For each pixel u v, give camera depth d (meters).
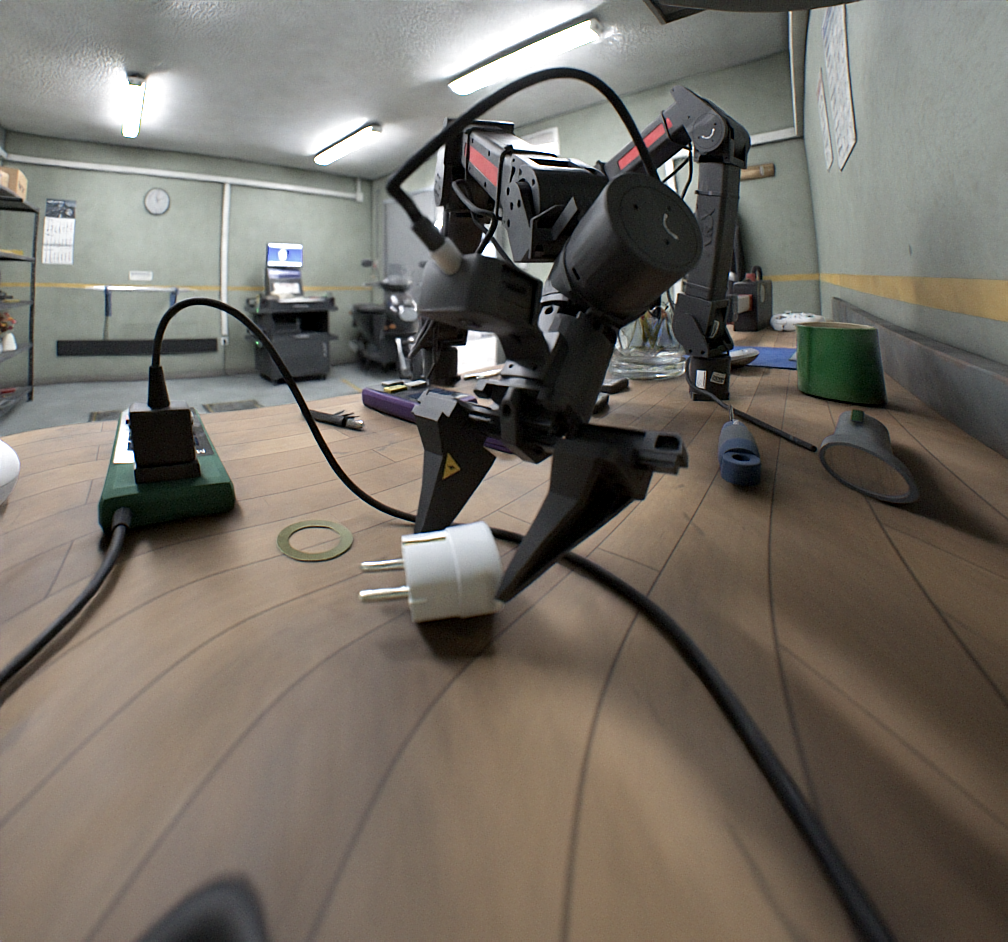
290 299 4.275
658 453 0.151
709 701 0.123
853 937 0.100
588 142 3.404
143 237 3.980
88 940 0.098
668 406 0.470
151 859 0.102
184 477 0.238
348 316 5.637
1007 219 0.297
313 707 0.119
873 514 0.216
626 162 0.619
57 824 0.110
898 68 0.443
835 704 0.130
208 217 4.493
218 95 3.041
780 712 0.125
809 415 0.357
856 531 0.201
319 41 2.428
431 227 0.173
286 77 2.874
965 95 0.331
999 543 0.213
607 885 0.096
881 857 0.109
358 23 2.259
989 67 0.309
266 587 0.174
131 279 3.861
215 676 0.129
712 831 0.104
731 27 1.976
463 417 0.233
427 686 0.124
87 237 3.557
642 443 0.163
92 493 0.242
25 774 0.119
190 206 4.356
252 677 0.128
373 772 0.106
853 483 0.237
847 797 0.115
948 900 0.108
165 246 4.144
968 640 0.161
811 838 0.105
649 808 0.104
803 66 1.347
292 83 2.979
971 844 0.116
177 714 0.121
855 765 0.120
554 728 0.114
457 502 0.216
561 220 0.248
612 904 0.095
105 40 2.016
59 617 0.148
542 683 0.125
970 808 0.121
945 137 0.356
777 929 0.098
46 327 3.218
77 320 3.428
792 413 0.367
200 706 0.122
